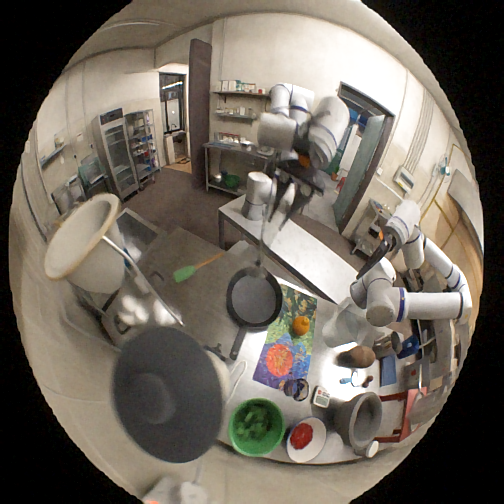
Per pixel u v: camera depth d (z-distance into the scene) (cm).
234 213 108.3
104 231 16.0
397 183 128.7
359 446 12.0
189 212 214.8
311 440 22.9
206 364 12.9
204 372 12.2
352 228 215.1
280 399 34.0
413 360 81.8
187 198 239.9
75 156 102.5
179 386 10.5
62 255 13.7
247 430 25.8
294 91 55.1
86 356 15.7
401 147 97.9
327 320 53.2
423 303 27.6
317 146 24.9
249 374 38.9
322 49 78.4
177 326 45.2
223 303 54.0
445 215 75.2
